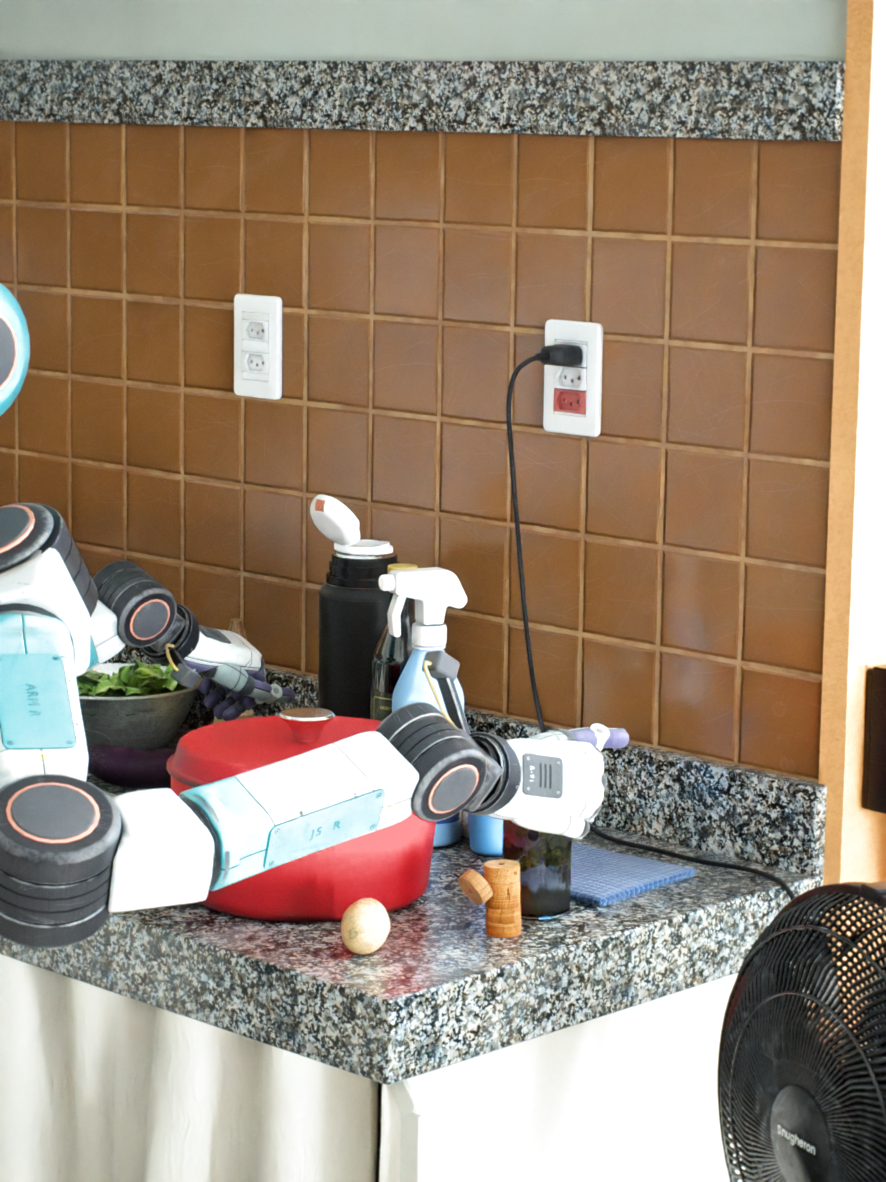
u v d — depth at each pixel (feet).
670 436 9.634
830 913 7.531
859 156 8.974
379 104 10.336
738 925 9.076
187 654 9.993
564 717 10.099
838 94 8.969
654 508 9.715
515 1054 8.553
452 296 10.257
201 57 11.062
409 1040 8.060
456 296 10.243
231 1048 8.799
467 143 10.129
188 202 11.173
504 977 8.313
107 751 10.296
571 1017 8.549
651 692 9.811
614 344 9.760
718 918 8.998
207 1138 8.849
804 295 9.192
